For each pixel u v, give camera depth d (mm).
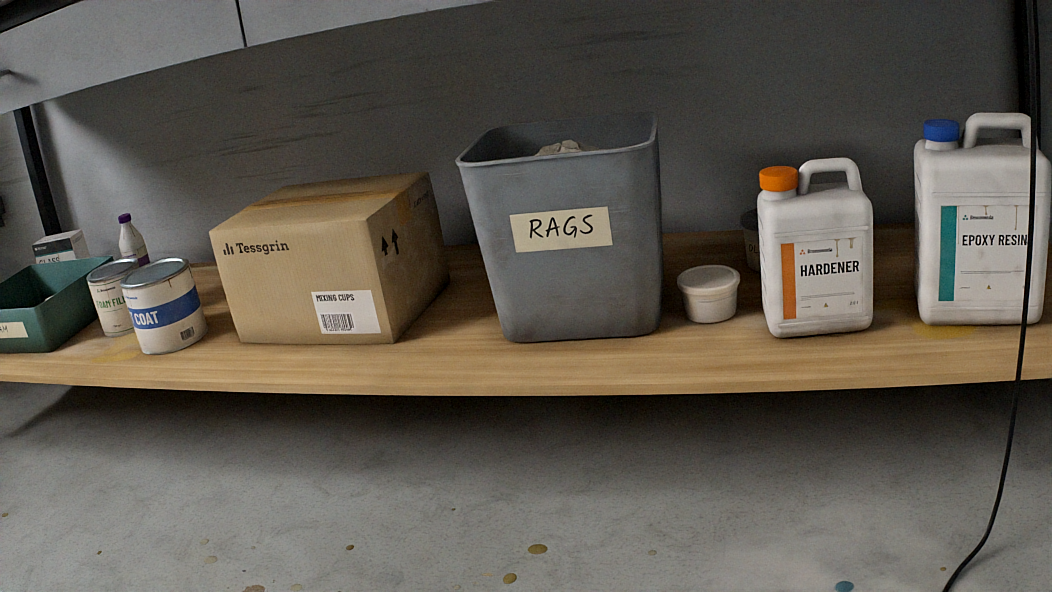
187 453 1491
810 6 1339
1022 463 1064
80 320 1560
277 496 1325
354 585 1097
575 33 1468
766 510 1110
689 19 1406
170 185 1827
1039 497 987
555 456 1326
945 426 1195
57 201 1947
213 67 1678
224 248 1304
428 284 1397
